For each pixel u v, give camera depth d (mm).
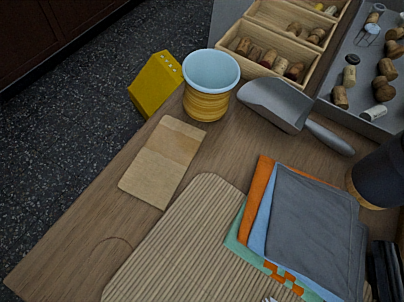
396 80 470
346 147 368
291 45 445
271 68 456
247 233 295
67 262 282
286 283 282
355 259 306
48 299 265
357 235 321
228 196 332
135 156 353
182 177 340
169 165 347
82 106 1461
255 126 396
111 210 315
